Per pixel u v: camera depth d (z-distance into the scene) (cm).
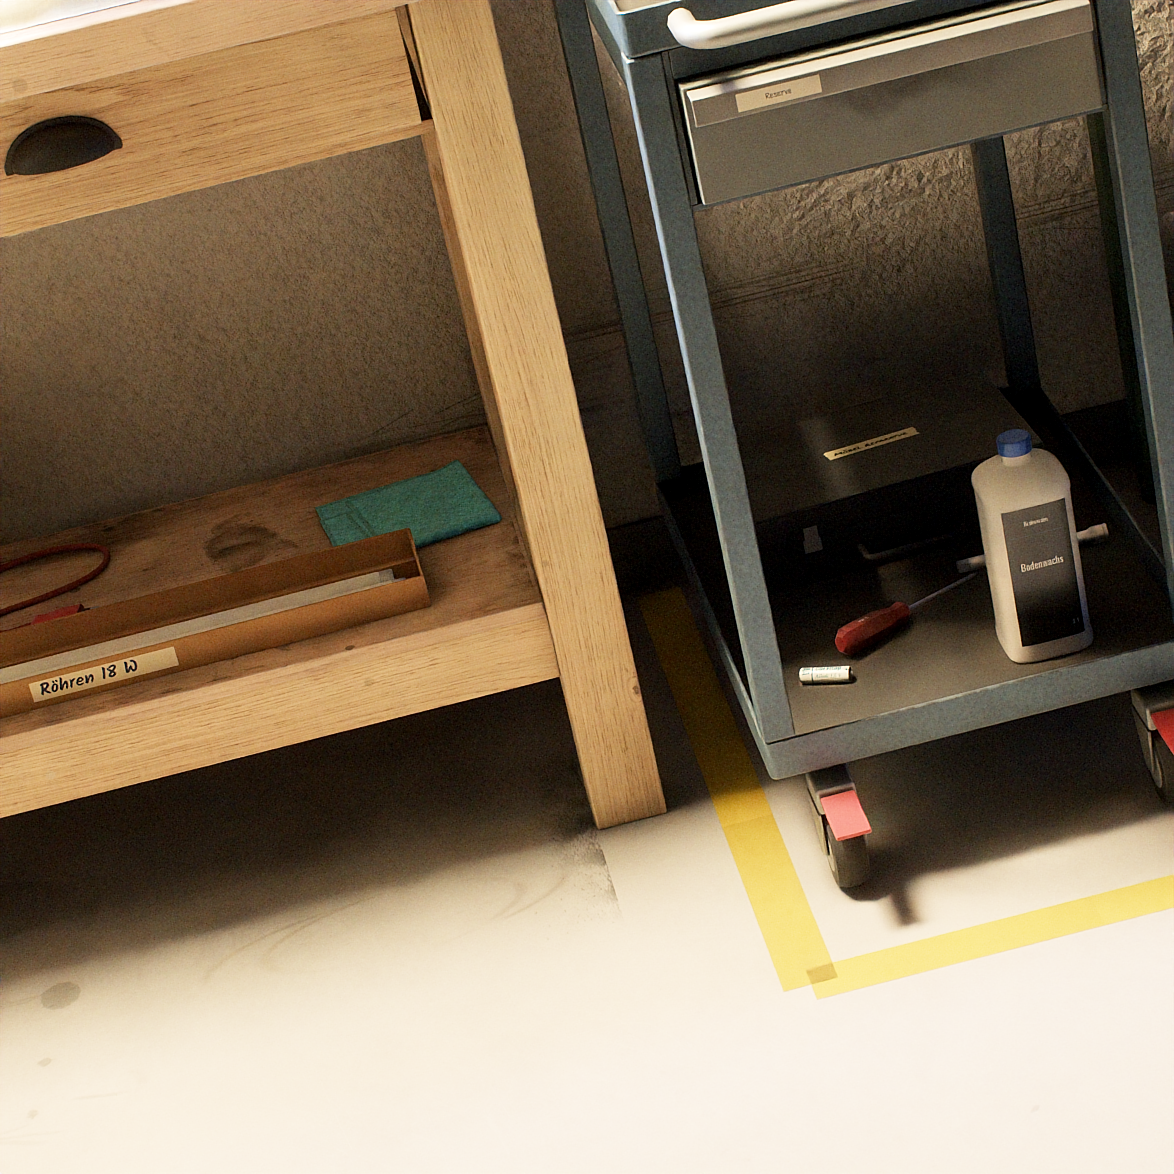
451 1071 301.0
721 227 362.0
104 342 357.1
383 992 314.5
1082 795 320.4
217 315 357.7
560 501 317.0
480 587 327.9
